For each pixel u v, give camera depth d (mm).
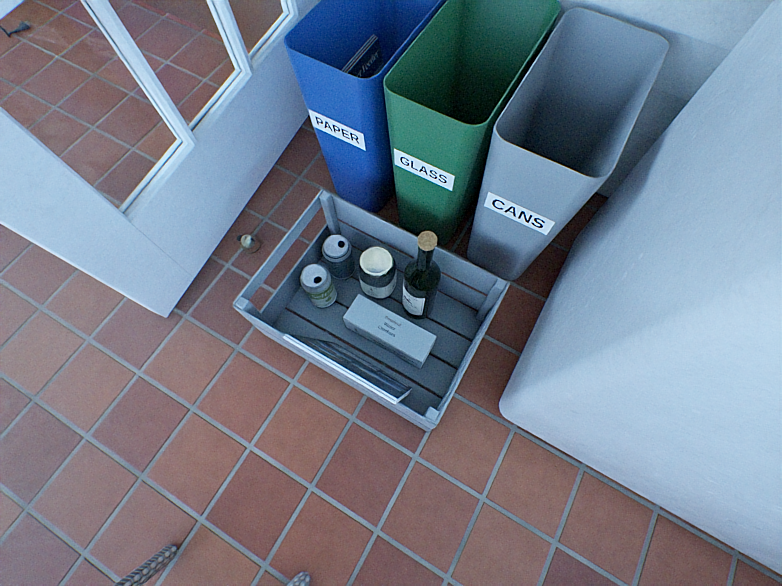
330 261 853
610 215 706
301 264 888
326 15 724
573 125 877
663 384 348
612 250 569
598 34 714
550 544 756
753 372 270
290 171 1080
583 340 481
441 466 806
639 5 670
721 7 622
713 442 393
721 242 288
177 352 890
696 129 484
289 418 839
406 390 745
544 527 767
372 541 757
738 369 275
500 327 916
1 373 872
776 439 327
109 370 874
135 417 837
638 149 888
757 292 229
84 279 955
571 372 473
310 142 1116
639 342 341
